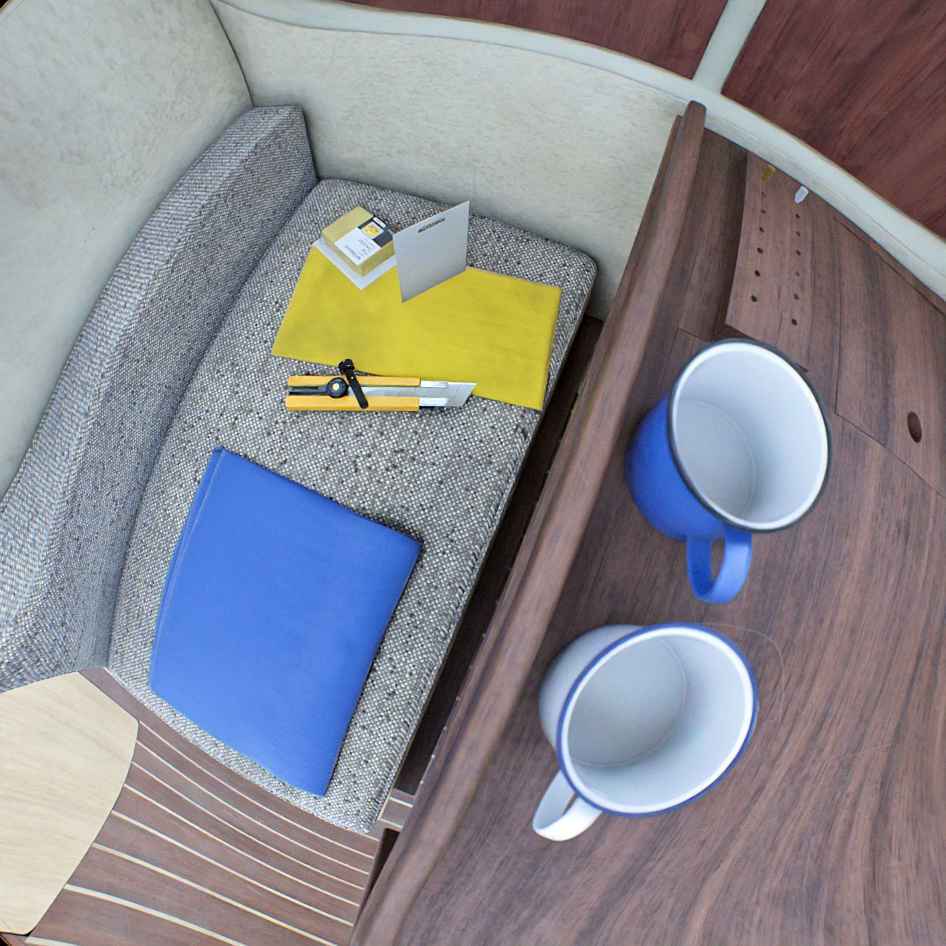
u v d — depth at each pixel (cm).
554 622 28.4
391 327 60.0
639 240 33.9
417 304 60.9
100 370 40.0
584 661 22.5
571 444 30.5
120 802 79.4
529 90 42.7
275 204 58.8
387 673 52.5
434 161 58.6
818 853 25.5
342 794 48.8
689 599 29.2
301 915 77.8
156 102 36.1
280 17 36.6
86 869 76.6
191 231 44.5
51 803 78.4
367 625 51.1
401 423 58.1
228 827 81.3
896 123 26.5
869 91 25.6
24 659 35.0
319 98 49.2
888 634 29.5
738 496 30.3
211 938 75.5
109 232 38.8
